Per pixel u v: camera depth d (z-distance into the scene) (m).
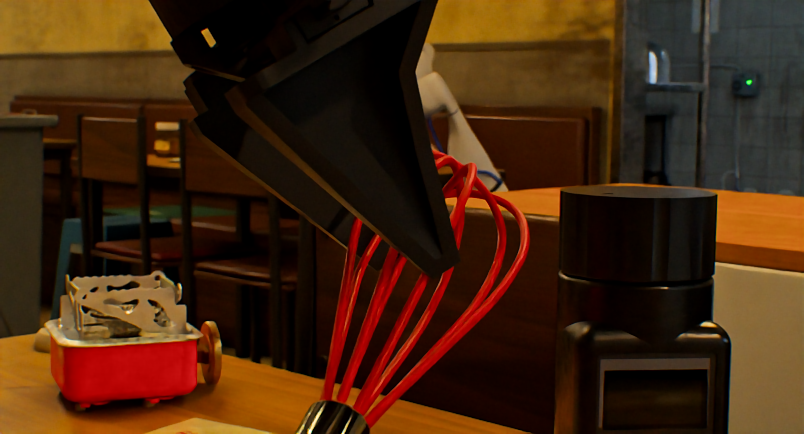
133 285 4.707
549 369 0.926
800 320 1.252
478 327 0.977
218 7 0.363
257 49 0.406
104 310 0.862
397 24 0.355
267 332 4.461
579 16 3.932
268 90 0.345
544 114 3.978
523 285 0.940
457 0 4.281
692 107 8.834
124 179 3.662
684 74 8.863
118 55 5.716
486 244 0.966
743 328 1.302
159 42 5.501
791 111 8.317
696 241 0.625
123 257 3.766
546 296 0.924
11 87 6.416
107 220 4.468
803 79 8.245
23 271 2.707
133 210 5.054
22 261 2.702
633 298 0.620
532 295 0.934
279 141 0.338
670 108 8.856
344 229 0.430
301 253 1.133
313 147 0.339
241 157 0.427
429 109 3.061
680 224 0.618
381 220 0.355
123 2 5.676
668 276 0.619
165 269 4.456
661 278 0.619
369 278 1.069
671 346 0.622
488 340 0.970
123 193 5.663
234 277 3.385
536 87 4.062
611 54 3.856
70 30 6.000
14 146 2.656
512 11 4.117
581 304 0.634
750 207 1.752
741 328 1.304
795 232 1.442
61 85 6.079
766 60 8.420
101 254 3.857
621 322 0.622
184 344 0.873
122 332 0.891
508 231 0.948
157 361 0.867
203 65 0.380
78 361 0.848
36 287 2.750
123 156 3.659
